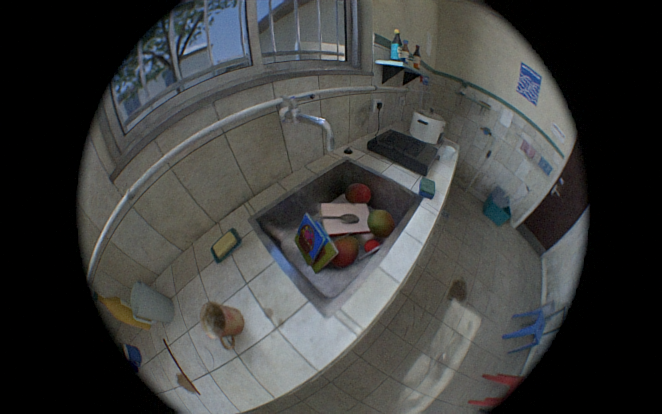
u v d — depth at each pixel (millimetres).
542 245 690
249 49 261
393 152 635
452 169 659
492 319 618
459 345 593
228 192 458
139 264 210
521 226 1073
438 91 1258
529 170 731
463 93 971
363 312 294
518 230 1138
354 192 650
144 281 229
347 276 538
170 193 281
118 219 120
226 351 203
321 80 455
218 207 452
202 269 349
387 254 388
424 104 1416
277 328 268
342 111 638
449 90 1137
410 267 357
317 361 219
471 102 1014
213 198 420
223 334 186
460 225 1361
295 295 324
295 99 316
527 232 978
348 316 291
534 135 469
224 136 346
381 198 665
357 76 549
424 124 755
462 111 1187
